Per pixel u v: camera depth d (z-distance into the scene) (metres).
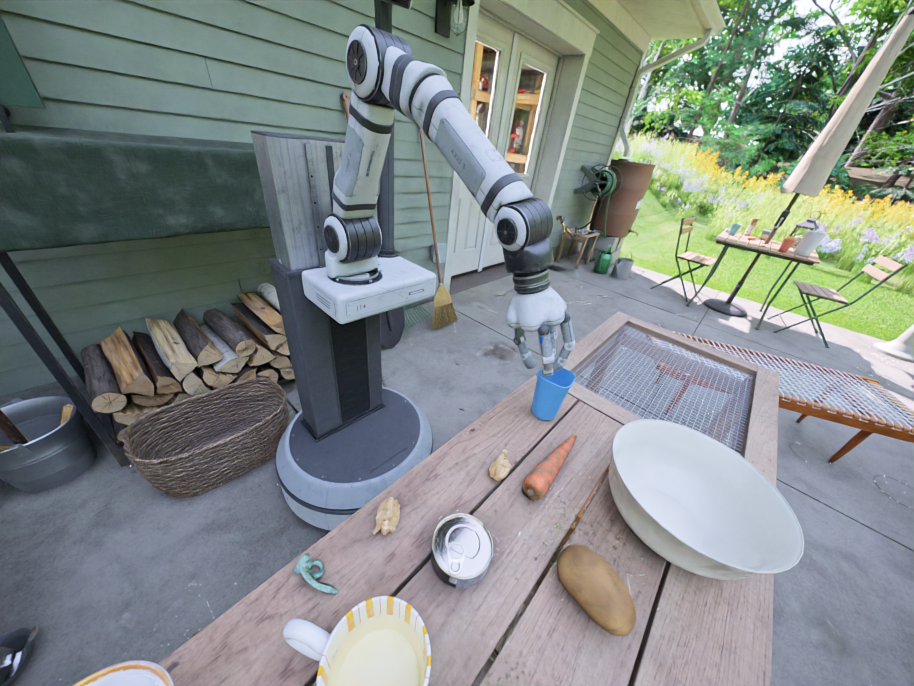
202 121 1.342
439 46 1.941
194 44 1.231
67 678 0.819
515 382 2.055
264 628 0.331
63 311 1.295
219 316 1.544
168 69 1.212
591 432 0.620
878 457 1.860
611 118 3.898
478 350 2.321
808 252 2.901
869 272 2.886
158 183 1.010
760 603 0.404
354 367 1.168
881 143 13.085
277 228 0.821
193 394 1.351
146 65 1.171
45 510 1.133
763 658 0.358
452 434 1.633
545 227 0.474
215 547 1.096
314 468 1.100
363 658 0.315
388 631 0.334
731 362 0.925
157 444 1.276
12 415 1.194
